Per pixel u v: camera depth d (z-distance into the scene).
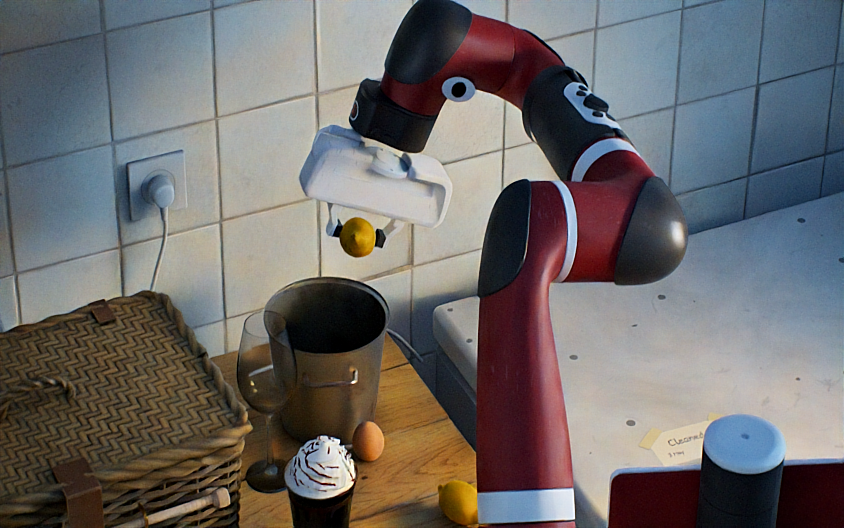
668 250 2.323
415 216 2.731
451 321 3.062
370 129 2.636
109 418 2.591
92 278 2.931
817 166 3.456
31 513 2.480
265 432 2.932
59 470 2.502
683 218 2.346
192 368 2.675
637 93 3.215
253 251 3.032
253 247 3.029
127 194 2.895
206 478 2.733
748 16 3.243
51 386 2.642
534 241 2.265
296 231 3.050
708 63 3.250
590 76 3.160
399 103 2.627
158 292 2.991
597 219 2.294
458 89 2.663
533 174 3.198
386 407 2.980
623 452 2.821
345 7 2.912
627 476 2.093
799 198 3.472
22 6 2.695
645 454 2.818
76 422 2.584
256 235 3.022
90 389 2.638
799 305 3.101
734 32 3.245
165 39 2.810
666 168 3.311
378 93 2.636
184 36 2.820
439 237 3.173
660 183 2.368
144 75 2.821
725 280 3.152
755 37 3.268
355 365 2.831
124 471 2.510
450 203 3.152
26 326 2.738
